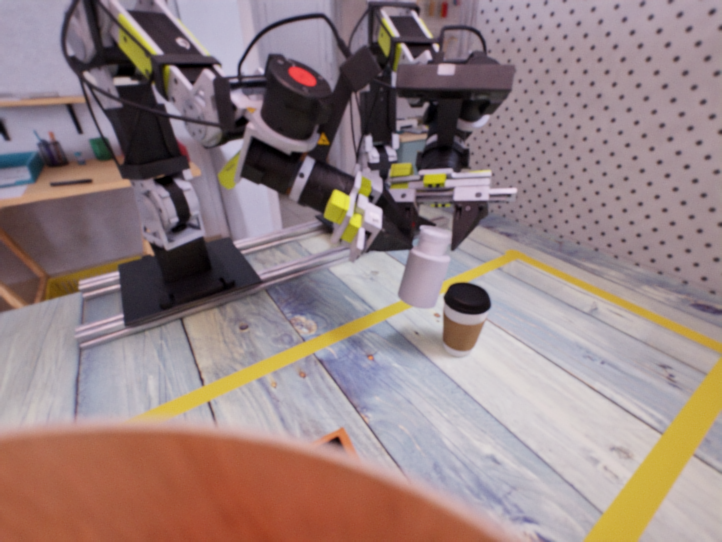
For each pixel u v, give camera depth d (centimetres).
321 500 8.5
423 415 42.9
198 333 56.4
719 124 57.0
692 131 60.0
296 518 9.3
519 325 57.2
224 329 57.2
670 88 60.6
